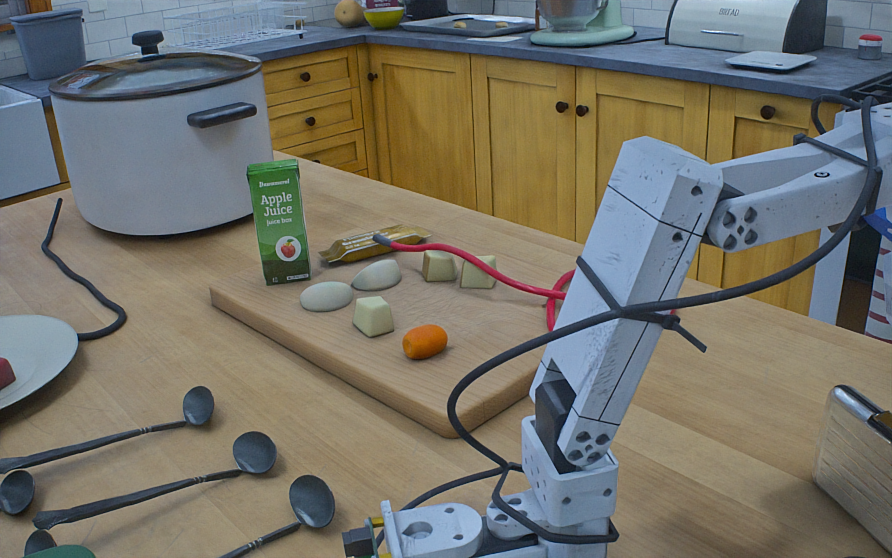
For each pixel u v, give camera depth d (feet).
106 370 2.253
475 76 8.097
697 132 6.406
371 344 2.181
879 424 1.425
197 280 2.819
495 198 8.531
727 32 6.765
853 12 6.915
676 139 6.611
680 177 1.004
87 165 3.111
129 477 1.791
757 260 6.410
